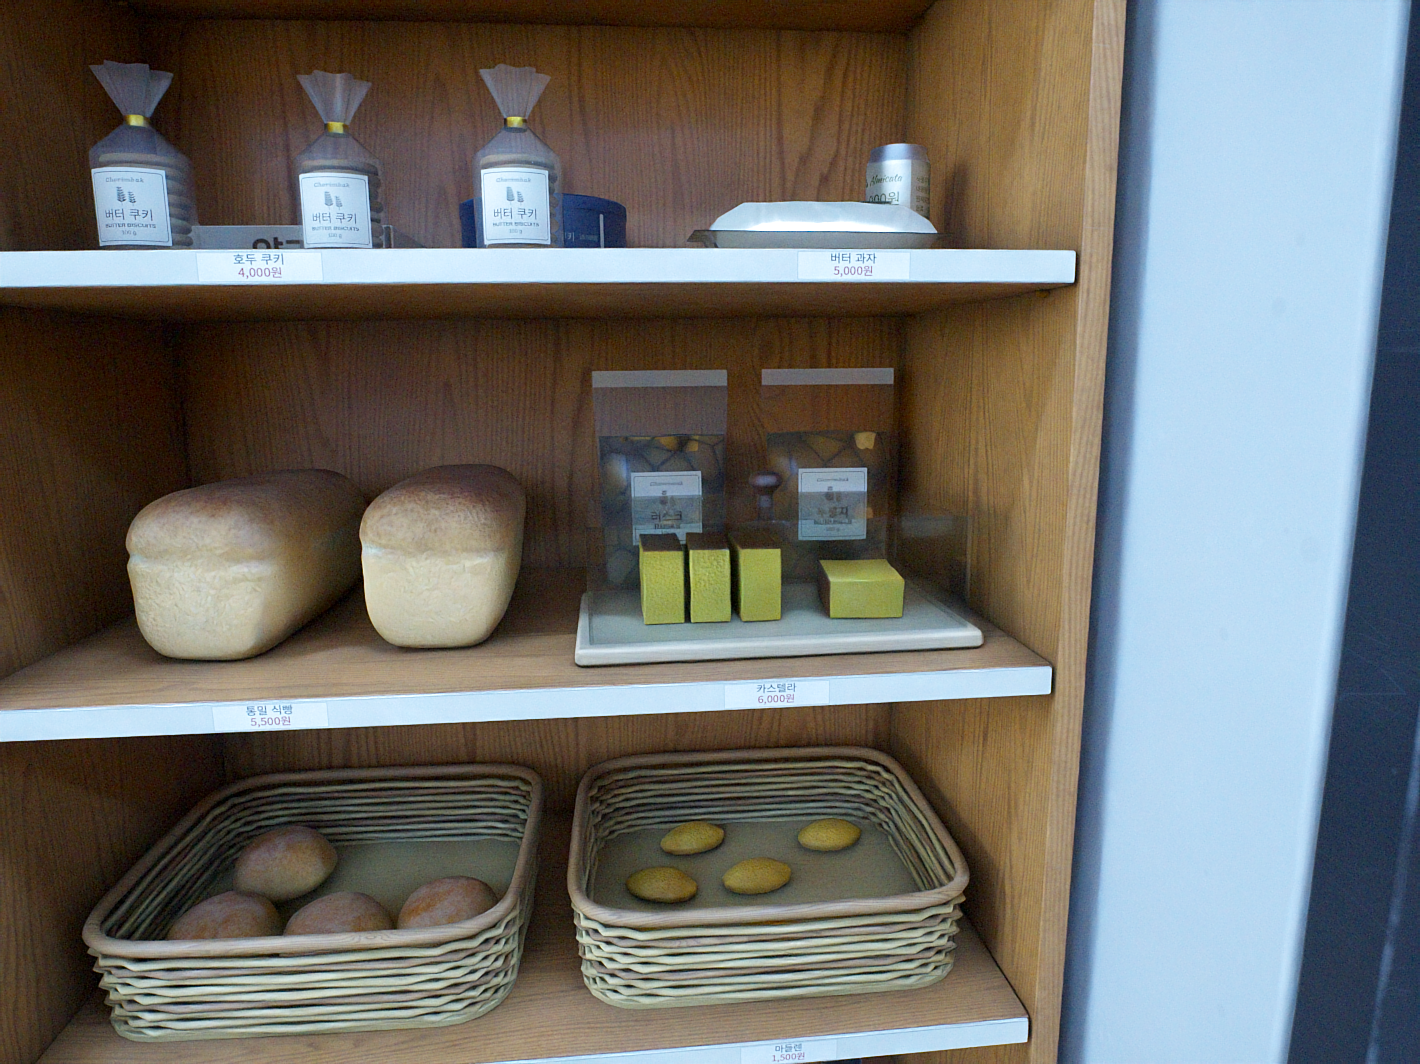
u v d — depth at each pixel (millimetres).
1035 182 626
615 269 540
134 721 558
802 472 854
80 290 527
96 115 739
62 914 666
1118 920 638
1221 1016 525
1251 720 495
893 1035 654
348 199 621
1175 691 565
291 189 855
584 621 687
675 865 867
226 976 636
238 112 839
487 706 579
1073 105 569
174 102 832
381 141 856
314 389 890
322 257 522
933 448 851
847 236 625
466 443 914
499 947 673
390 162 860
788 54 879
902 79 894
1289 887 468
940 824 785
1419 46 376
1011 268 563
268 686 590
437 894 731
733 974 677
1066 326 589
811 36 878
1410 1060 417
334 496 743
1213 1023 533
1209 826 534
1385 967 408
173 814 837
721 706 595
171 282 516
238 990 638
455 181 869
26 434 644
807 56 881
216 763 929
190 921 701
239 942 628
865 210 629
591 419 922
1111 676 641
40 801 646
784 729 1003
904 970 693
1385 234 405
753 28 868
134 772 773
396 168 862
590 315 849
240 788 879
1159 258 569
